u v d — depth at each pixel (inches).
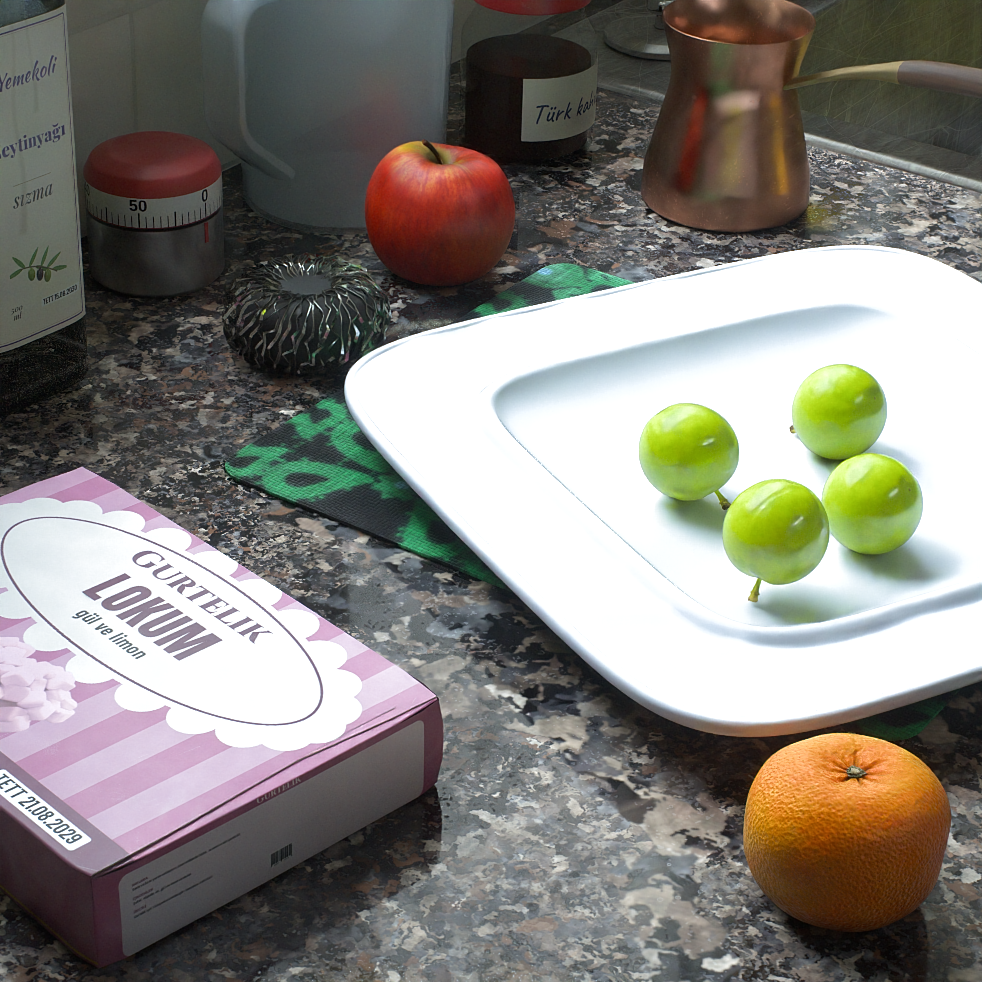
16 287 38.04
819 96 58.14
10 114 36.67
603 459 37.46
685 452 35.36
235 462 37.87
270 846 29.01
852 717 30.85
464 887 29.32
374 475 37.63
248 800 28.46
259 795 28.55
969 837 30.40
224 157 47.98
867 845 27.76
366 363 38.70
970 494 36.83
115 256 42.57
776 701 30.99
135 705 29.99
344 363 40.45
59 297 38.84
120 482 37.40
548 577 33.58
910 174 48.71
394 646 33.74
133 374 40.47
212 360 40.98
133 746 29.26
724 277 41.81
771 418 38.74
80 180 44.66
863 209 47.14
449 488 35.56
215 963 28.03
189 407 39.53
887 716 32.46
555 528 34.79
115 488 34.52
